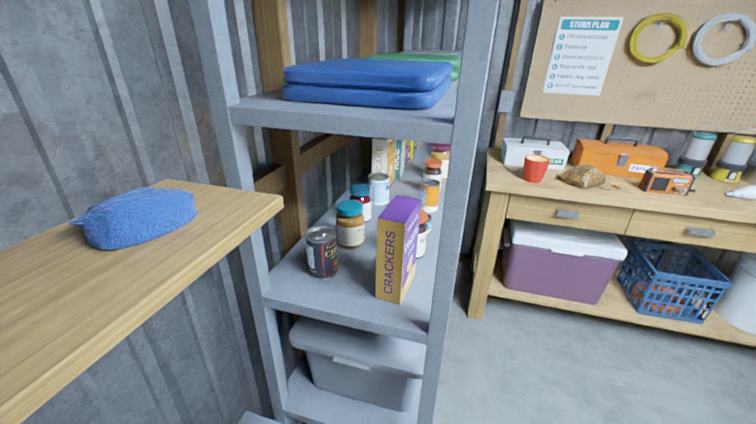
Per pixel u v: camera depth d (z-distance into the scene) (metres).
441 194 1.289
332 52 1.168
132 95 0.516
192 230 0.381
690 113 1.710
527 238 1.773
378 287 0.751
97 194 0.491
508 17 1.815
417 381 0.892
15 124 0.389
